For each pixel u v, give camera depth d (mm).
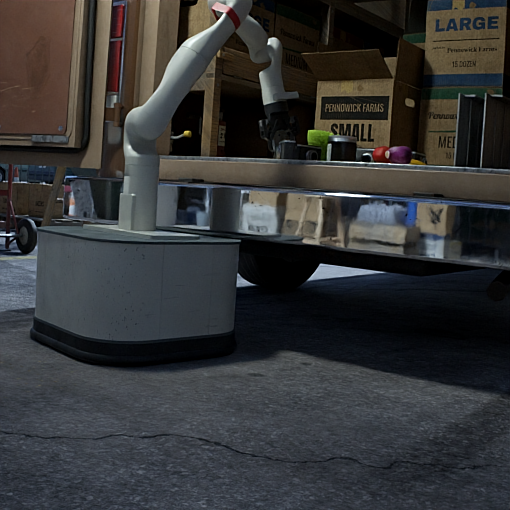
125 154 1950
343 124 2711
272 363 1886
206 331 1878
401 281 4021
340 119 2718
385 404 1565
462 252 1635
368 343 2226
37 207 6029
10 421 1284
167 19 2485
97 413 1374
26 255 4059
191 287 1830
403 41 2594
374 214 1752
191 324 1844
